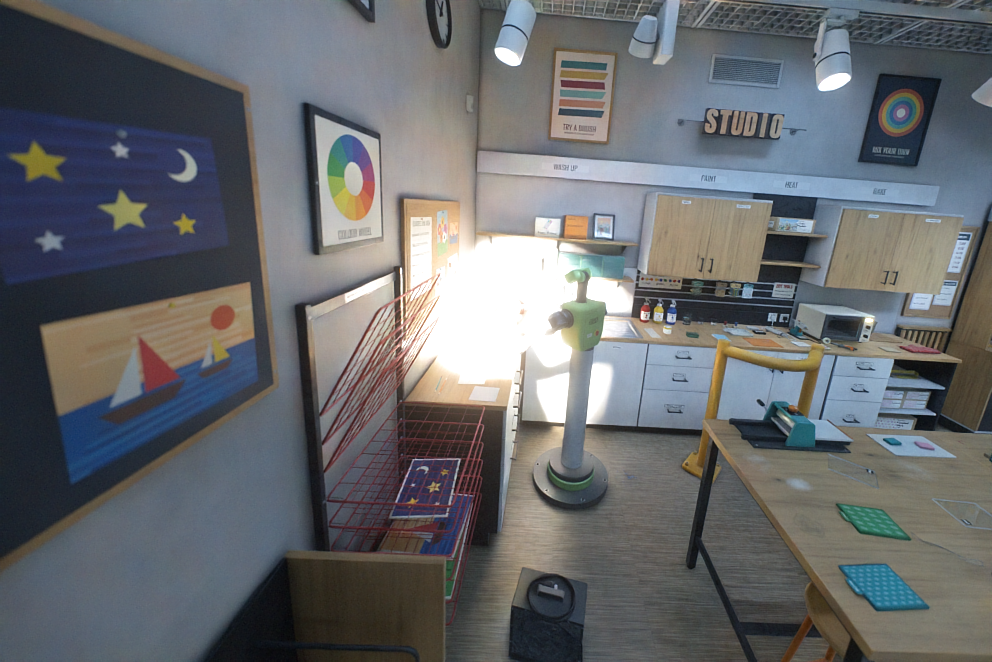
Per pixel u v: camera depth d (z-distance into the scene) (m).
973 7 2.426
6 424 0.426
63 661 0.511
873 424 3.006
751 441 1.600
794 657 1.537
